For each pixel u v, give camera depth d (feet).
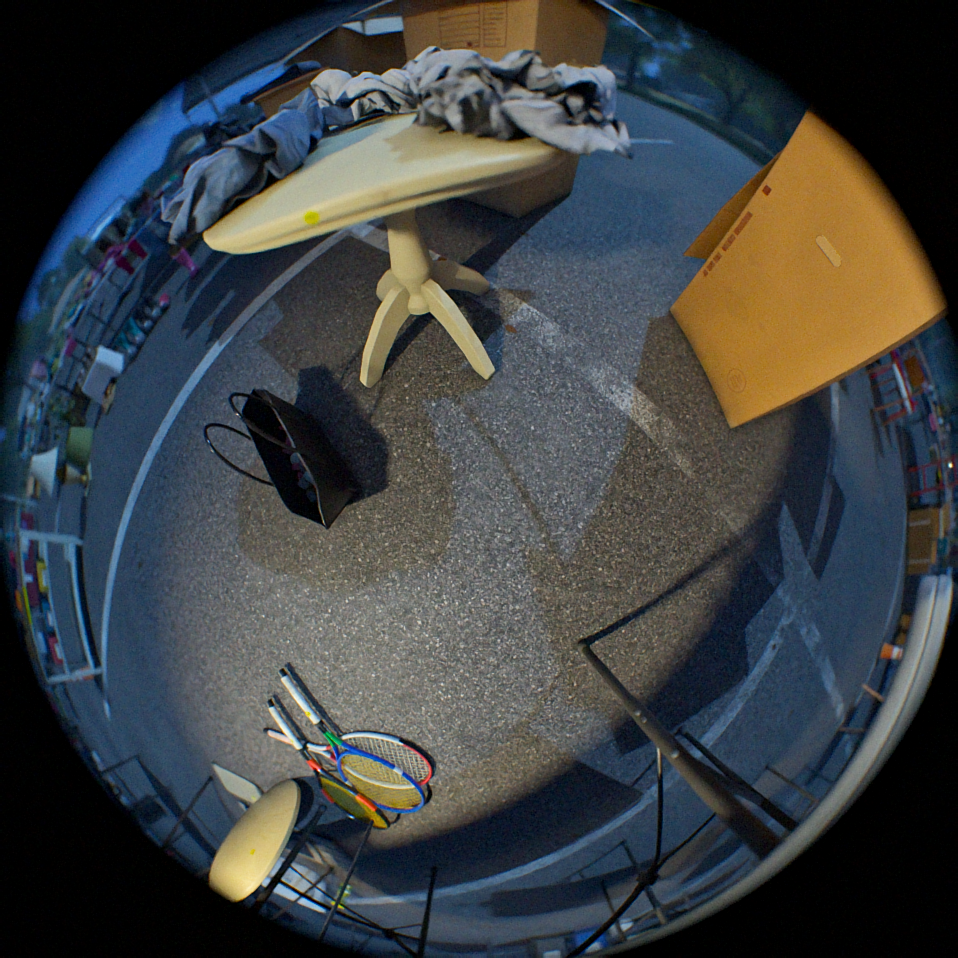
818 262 0.716
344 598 2.223
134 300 3.694
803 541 2.239
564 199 3.294
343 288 2.872
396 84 0.549
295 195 0.548
